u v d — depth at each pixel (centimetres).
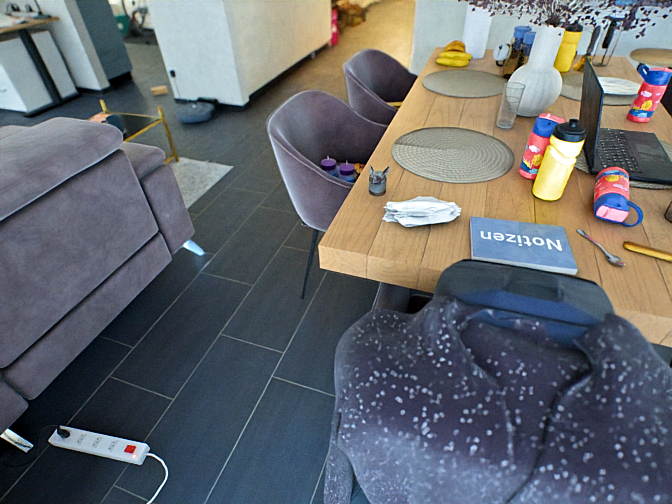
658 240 87.6
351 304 174.9
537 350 58.3
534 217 95.5
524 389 54.9
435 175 111.4
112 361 155.7
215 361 154.3
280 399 141.3
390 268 86.8
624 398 50.7
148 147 167.2
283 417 136.2
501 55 182.2
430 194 104.6
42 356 129.1
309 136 161.4
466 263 69.4
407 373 57.0
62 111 368.3
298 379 147.2
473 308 62.0
